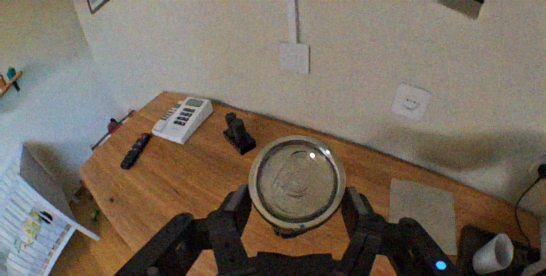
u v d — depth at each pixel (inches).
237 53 21.90
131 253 41.51
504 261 7.61
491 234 11.11
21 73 21.50
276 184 5.04
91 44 40.52
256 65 21.97
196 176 20.85
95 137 56.55
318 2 13.74
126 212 18.10
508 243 8.05
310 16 15.04
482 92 10.59
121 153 24.45
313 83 20.15
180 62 27.85
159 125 25.18
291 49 18.05
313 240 15.53
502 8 4.98
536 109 6.75
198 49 24.17
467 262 10.93
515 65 6.83
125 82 44.40
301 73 19.98
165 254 2.89
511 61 6.97
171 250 3.06
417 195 16.69
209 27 20.70
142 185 20.46
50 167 40.78
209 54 23.99
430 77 13.12
